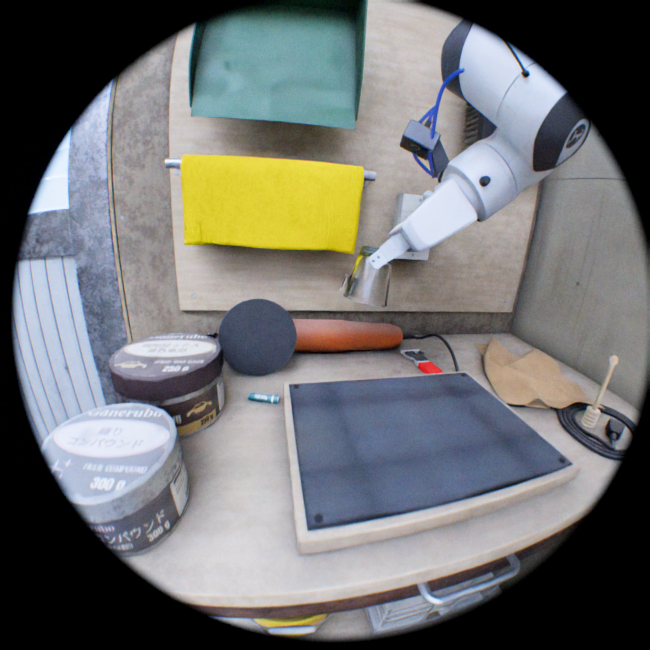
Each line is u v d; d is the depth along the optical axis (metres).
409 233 0.278
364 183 0.520
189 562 0.181
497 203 0.318
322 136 0.483
